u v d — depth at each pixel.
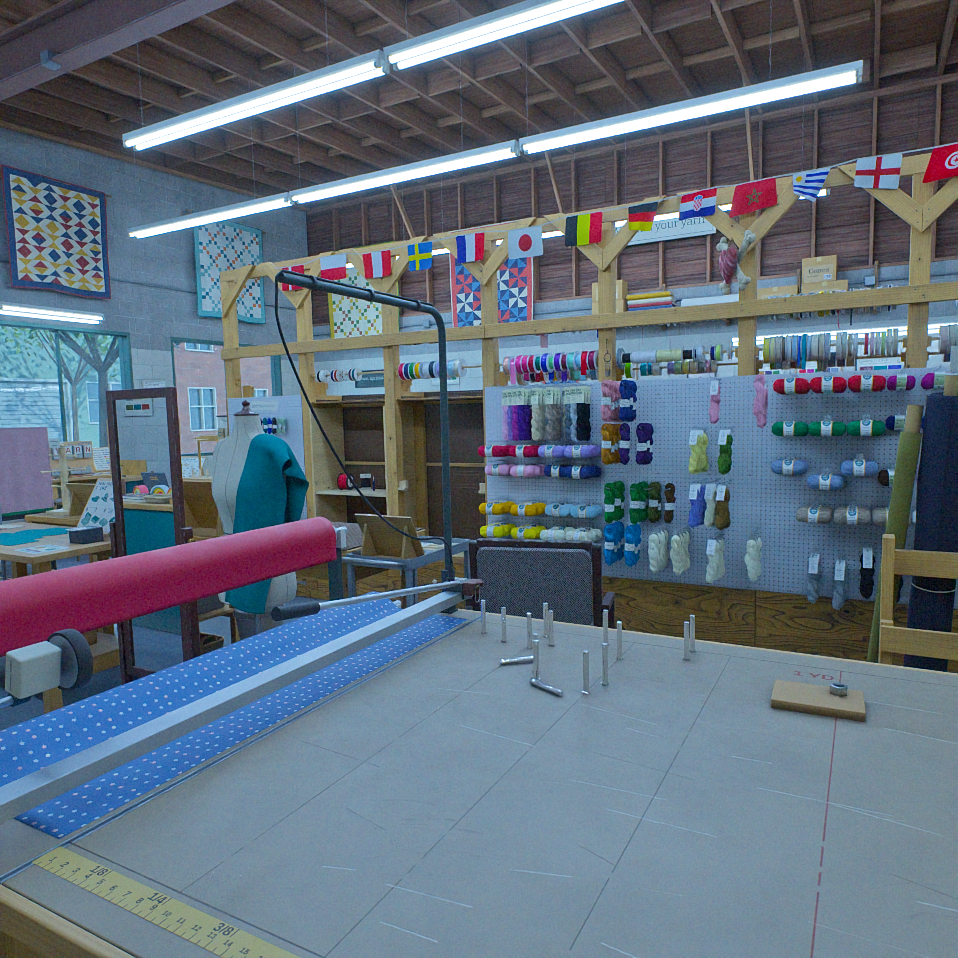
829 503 3.877
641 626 4.447
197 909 0.828
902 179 8.029
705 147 9.000
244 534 1.908
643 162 9.388
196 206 10.077
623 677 1.517
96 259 8.681
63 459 4.487
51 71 5.764
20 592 1.379
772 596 4.054
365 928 0.791
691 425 4.192
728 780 1.088
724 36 7.035
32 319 8.147
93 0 5.403
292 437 5.717
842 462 3.683
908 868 0.872
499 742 1.231
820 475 3.649
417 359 11.225
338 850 0.935
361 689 1.484
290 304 11.758
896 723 1.269
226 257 10.421
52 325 8.349
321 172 10.562
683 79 7.498
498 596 3.037
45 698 3.398
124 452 3.206
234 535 1.886
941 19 6.888
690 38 7.045
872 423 3.506
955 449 2.452
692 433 3.910
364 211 11.485
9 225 7.801
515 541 2.994
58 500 7.668
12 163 7.914
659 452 4.300
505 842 0.943
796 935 0.766
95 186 8.763
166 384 9.702
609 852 0.917
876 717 1.295
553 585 2.963
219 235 10.301
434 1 6.028
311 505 5.698
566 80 7.815
